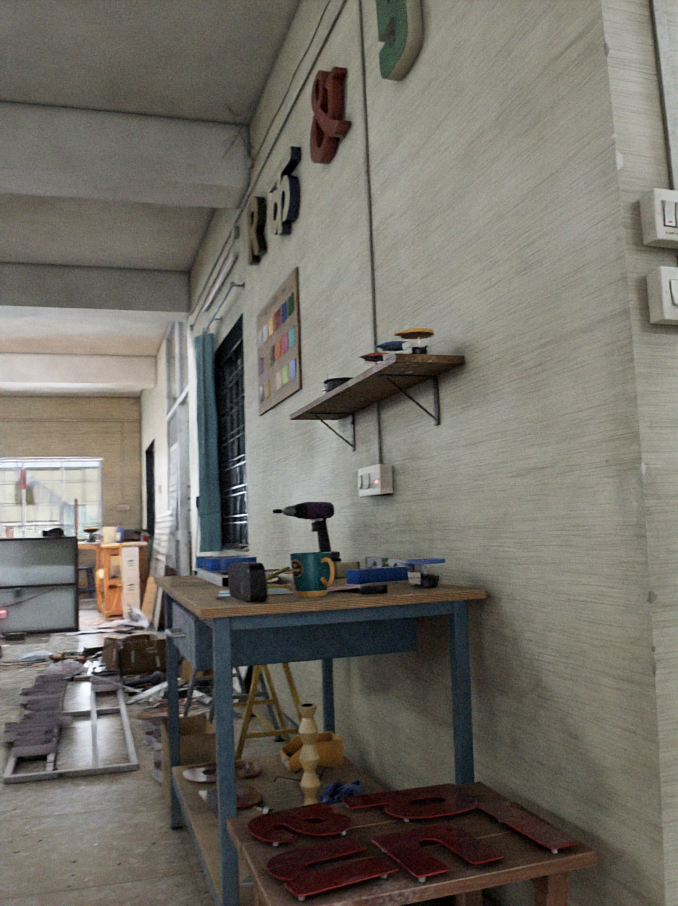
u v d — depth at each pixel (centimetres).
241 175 412.4
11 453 1193.4
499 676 165.4
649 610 120.6
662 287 122.2
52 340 866.4
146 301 640.3
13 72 355.2
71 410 1226.4
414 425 208.0
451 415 186.9
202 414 511.2
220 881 150.2
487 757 170.3
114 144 393.8
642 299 125.5
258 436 395.8
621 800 126.5
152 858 219.2
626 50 130.1
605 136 129.6
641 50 131.1
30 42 333.5
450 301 186.8
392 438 223.0
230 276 470.3
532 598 153.0
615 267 127.9
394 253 220.4
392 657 223.9
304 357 311.9
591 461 134.8
